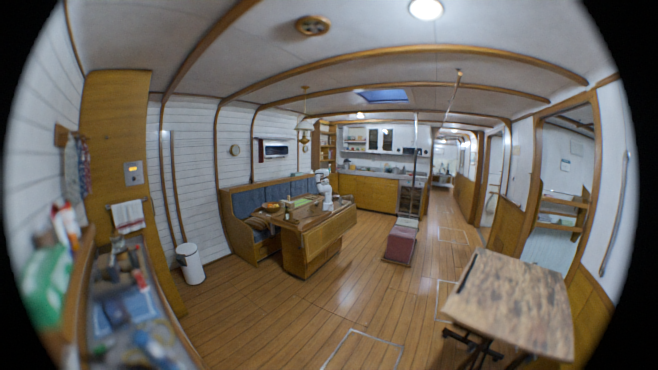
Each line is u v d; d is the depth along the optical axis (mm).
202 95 1602
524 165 1213
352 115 3224
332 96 2053
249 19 598
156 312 384
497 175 2718
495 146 2659
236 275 1892
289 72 1272
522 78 591
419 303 1443
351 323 1313
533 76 488
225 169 2356
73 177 287
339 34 780
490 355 556
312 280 1926
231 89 1603
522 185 1251
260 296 1610
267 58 1048
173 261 1744
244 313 1352
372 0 481
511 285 470
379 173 3966
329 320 1357
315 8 564
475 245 2336
